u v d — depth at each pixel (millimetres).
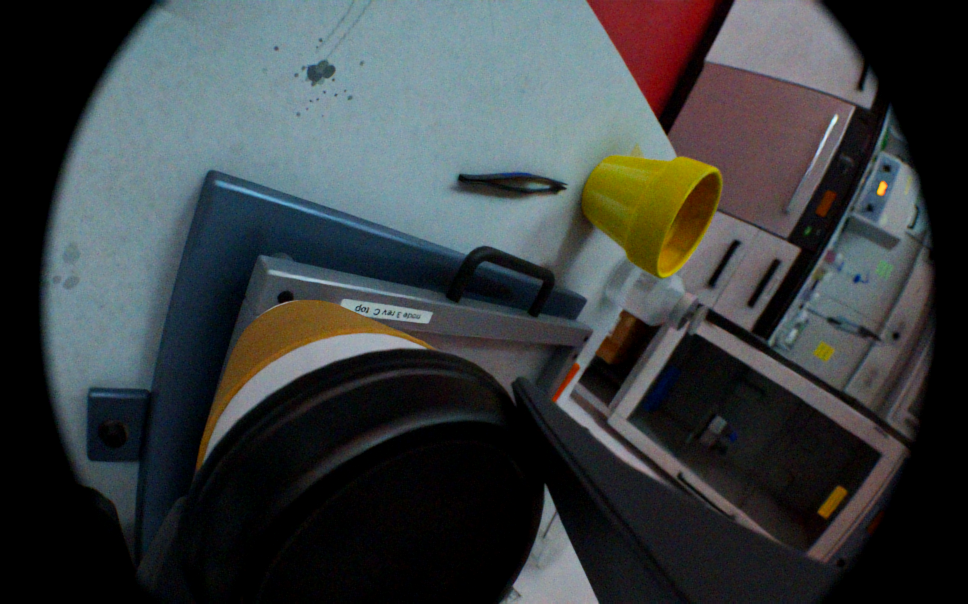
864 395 1608
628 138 372
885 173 1298
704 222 362
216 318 183
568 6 246
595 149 346
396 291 211
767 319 1378
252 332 102
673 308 457
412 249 243
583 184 361
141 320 175
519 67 248
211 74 147
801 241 1325
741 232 1460
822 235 1282
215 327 184
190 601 53
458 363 68
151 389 190
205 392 197
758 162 1441
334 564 51
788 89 1384
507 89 252
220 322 185
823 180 1292
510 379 384
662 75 1632
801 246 1325
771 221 1395
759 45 1461
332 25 168
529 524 73
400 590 60
